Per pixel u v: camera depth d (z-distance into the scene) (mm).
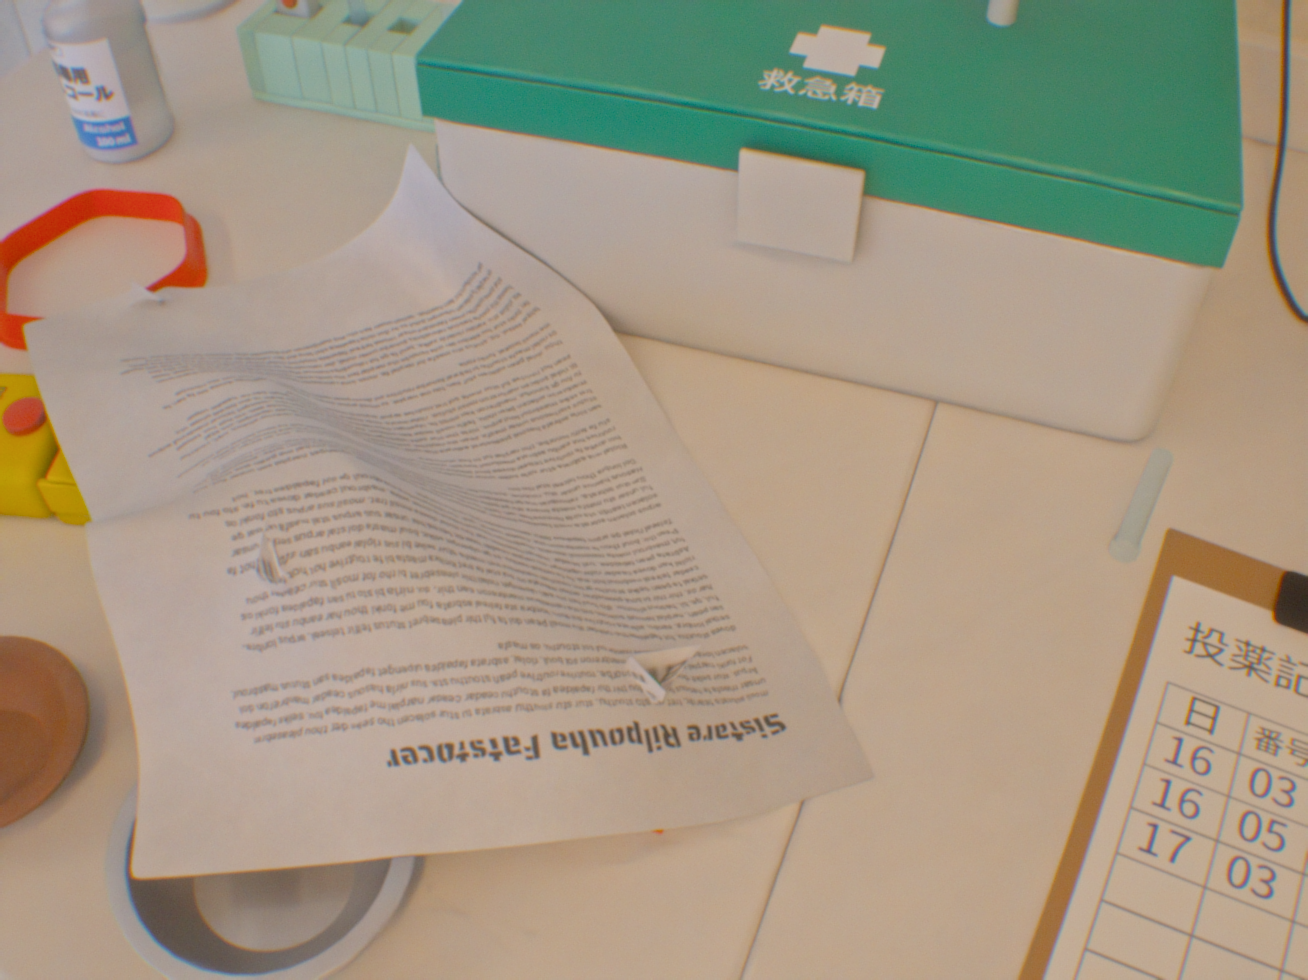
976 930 348
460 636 362
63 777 360
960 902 354
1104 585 423
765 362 488
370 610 357
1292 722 383
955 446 464
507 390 483
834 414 474
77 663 406
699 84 416
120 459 422
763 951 346
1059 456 460
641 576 422
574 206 459
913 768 381
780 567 430
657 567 427
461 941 348
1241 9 562
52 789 357
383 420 468
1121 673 401
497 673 361
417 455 448
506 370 490
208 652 357
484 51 431
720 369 490
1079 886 351
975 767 381
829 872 360
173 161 584
